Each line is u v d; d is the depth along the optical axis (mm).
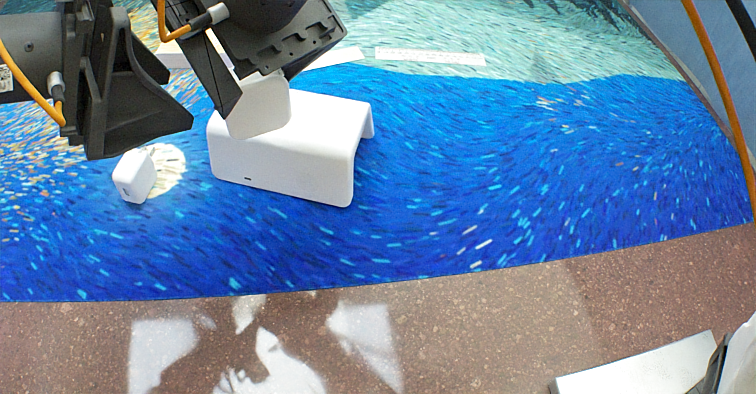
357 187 529
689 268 479
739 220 526
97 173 523
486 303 450
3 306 403
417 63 675
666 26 774
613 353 416
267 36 300
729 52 626
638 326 434
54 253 450
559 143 590
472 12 780
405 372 404
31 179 511
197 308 430
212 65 304
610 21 815
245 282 450
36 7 794
